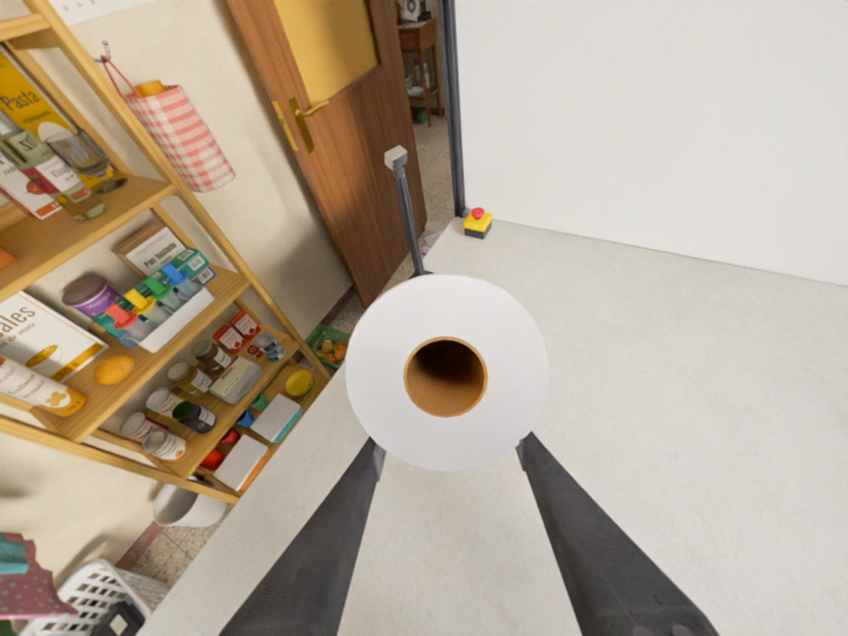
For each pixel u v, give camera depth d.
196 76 1.014
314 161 1.293
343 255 1.614
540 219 1.026
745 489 0.556
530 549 0.545
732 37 0.579
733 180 0.725
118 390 0.824
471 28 0.751
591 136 0.794
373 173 1.646
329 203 1.426
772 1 0.532
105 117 0.865
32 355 0.800
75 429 0.770
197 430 1.079
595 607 0.085
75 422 0.782
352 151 1.470
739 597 0.478
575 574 0.095
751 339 0.720
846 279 0.759
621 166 0.810
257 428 1.397
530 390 0.156
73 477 1.031
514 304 0.150
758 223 0.761
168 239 0.974
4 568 0.578
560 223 1.003
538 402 0.157
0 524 0.913
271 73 1.047
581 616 0.092
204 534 1.312
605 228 0.946
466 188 1.073
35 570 0.726
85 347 0.882
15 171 0.698
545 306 0.852
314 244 1.641
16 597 0.654
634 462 0.603
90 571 1.067
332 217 1.466
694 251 0.875
